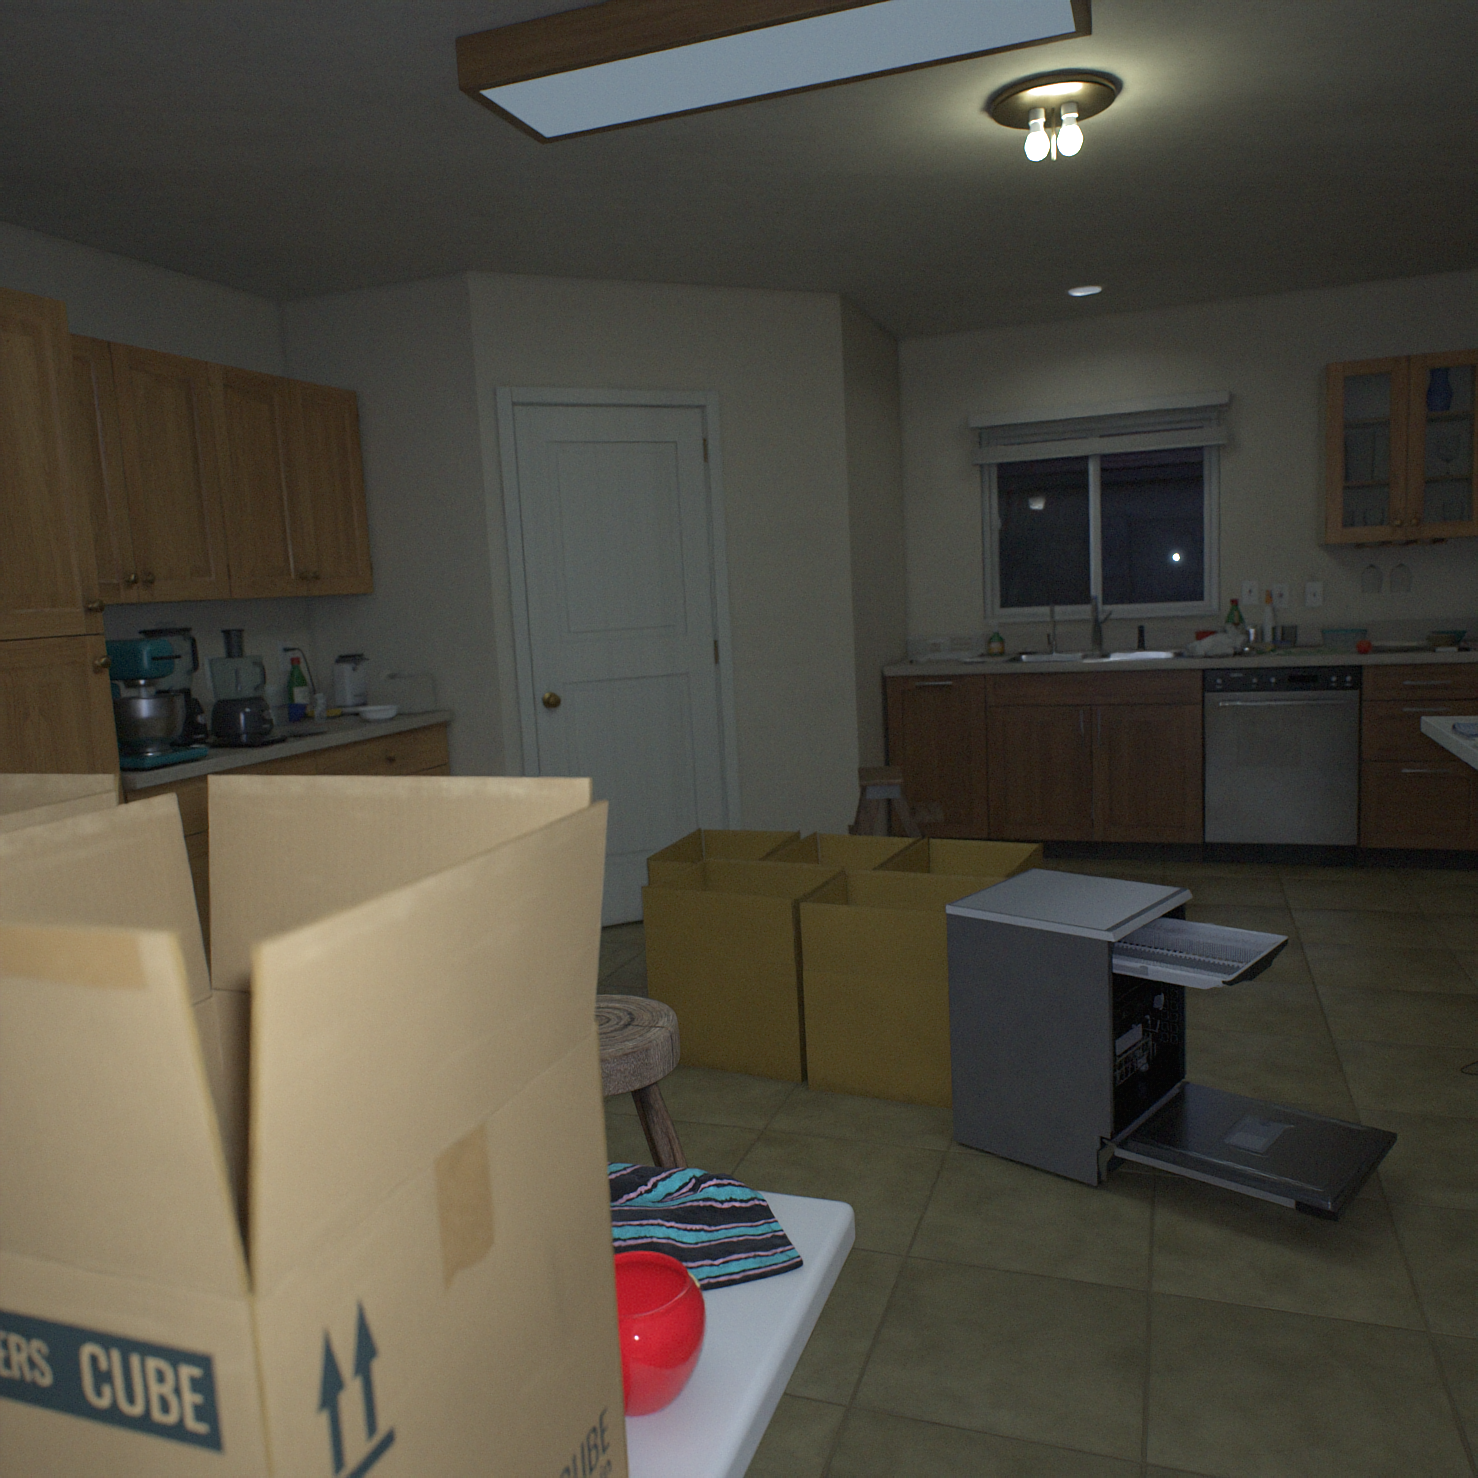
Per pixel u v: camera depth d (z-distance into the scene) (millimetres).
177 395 3712
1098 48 2730
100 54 2504
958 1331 2125
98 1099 480
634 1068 1911
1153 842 5380
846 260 4439
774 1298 1003
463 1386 623
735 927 3233
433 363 4407
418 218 3689
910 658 5712
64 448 3015
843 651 5111
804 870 3521
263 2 2325
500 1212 658
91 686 3087
